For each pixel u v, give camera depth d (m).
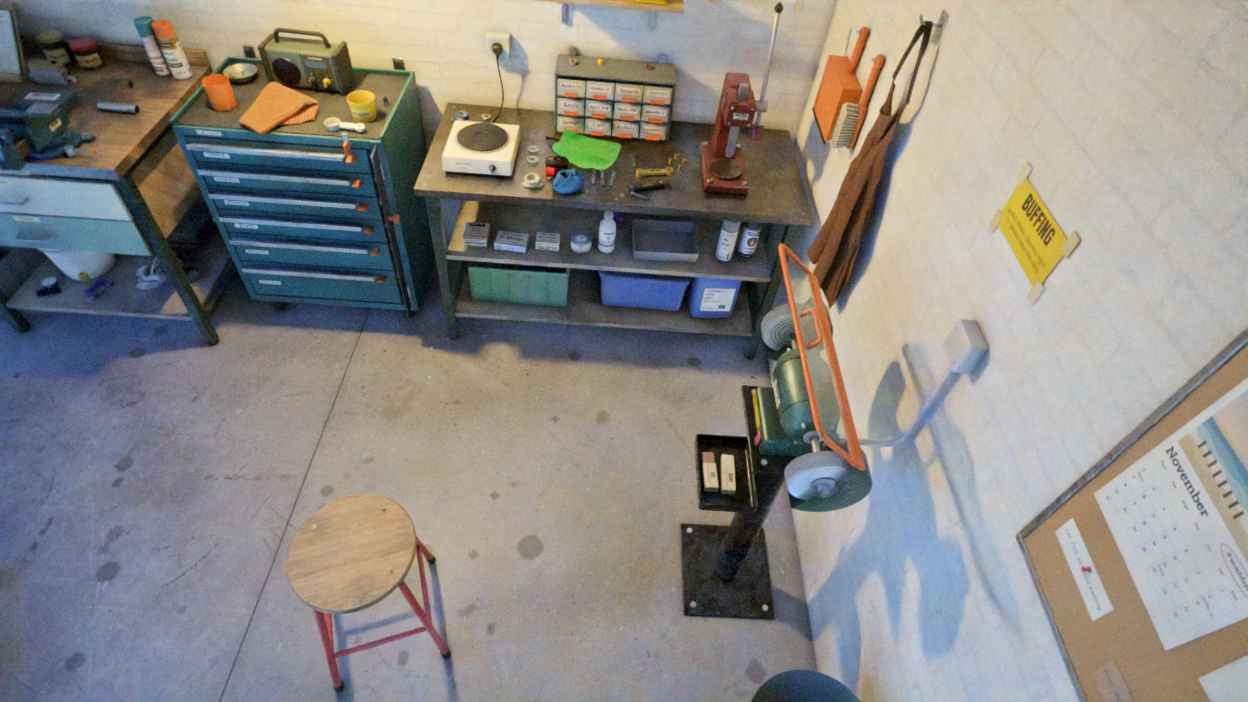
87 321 2.812
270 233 2.540
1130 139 0.987
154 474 2.372
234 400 2.609
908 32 1.766
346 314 2.956
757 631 2.175
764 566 2.317
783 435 1.584
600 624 2.151
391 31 2.466
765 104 2.256
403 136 2.453
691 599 2.219
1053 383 1.120
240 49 2.524
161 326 2.827
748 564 2.317
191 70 2.531
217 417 2.551
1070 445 1.070
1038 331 1.168
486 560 2.262
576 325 3.023
